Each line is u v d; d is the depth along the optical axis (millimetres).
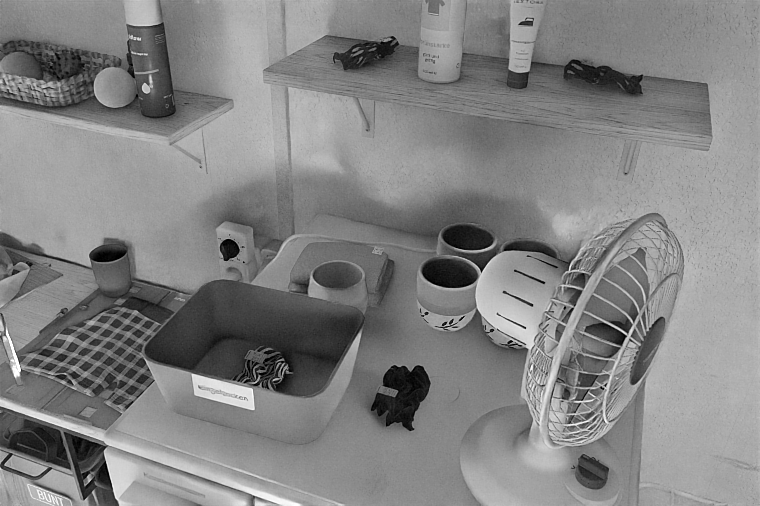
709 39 961
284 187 1328
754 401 1211
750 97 979
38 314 1490
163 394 812
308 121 1253
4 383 1303
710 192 1062
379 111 1193
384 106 1185
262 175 1350
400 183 1248
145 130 1140
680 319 1184
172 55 1288
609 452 771
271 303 908
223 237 1352
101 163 1487
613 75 935
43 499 1507
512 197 1183
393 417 804
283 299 900
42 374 1323
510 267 660
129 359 1359
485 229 1065
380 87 932
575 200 1145
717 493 1335
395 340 960
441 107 913
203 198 1433
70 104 1228
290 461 772
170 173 1432
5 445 1428
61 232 1643
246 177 1366
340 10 1129
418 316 1009
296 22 1167
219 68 1265
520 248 1049
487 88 941
